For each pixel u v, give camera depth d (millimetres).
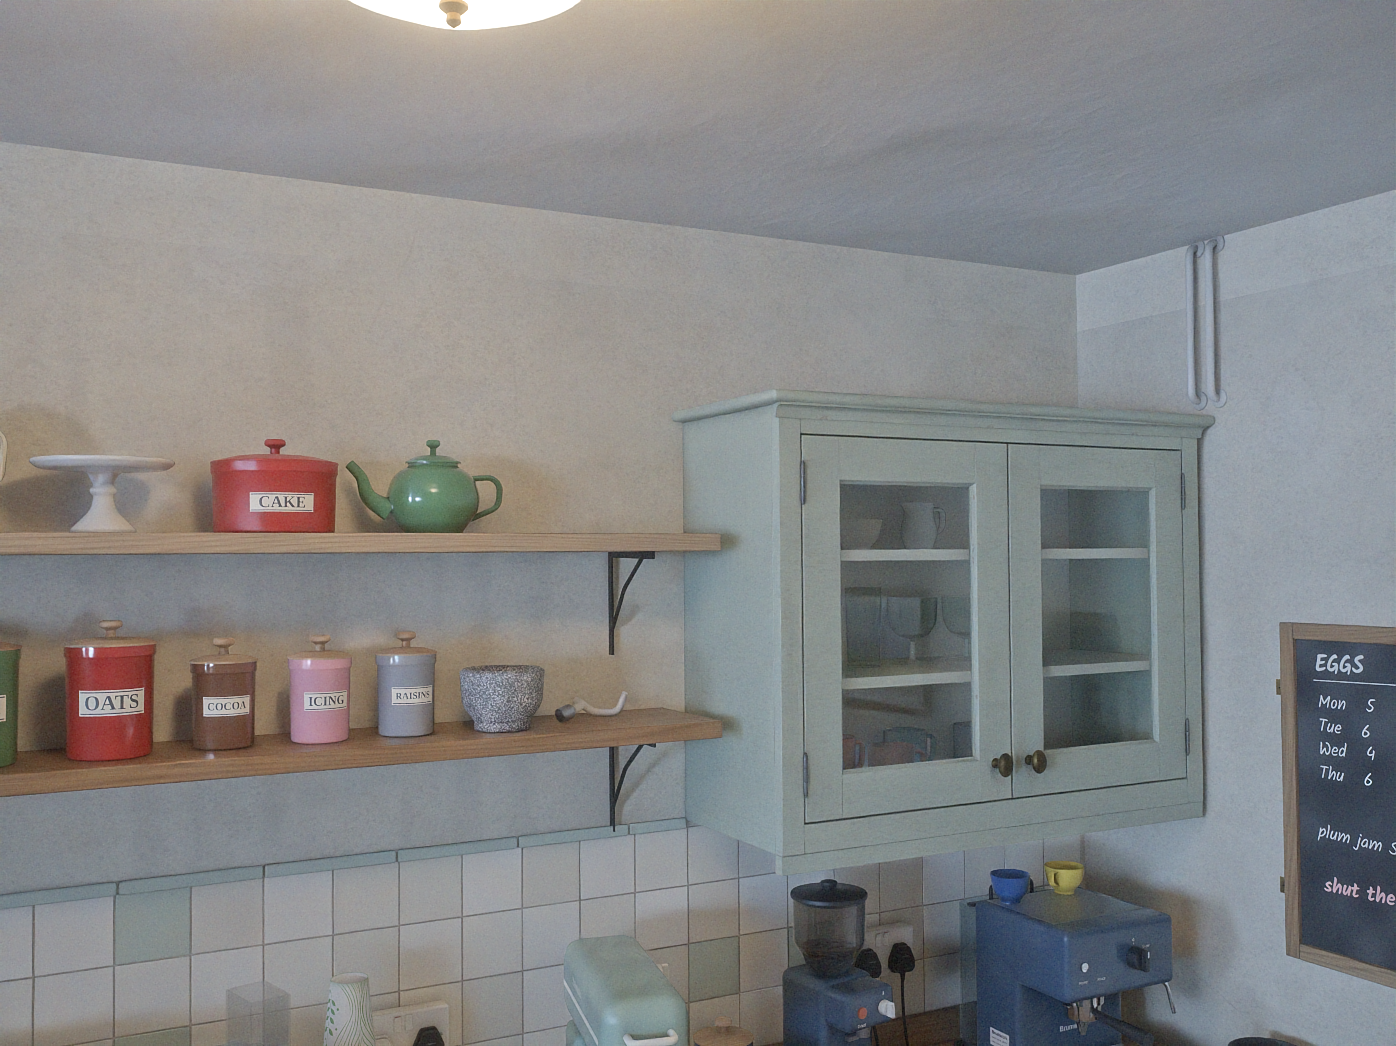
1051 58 1550
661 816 2280
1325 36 1491
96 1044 1849
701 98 1681
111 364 1889
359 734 1960
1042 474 2273
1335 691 2206
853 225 2333
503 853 2135
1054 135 1838
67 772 1651
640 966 1899
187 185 1944
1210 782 2451
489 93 1655
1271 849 2332
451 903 2092
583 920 2197
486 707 1949
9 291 1831
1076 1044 2342
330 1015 1876
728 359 2369
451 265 2129
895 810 2109
